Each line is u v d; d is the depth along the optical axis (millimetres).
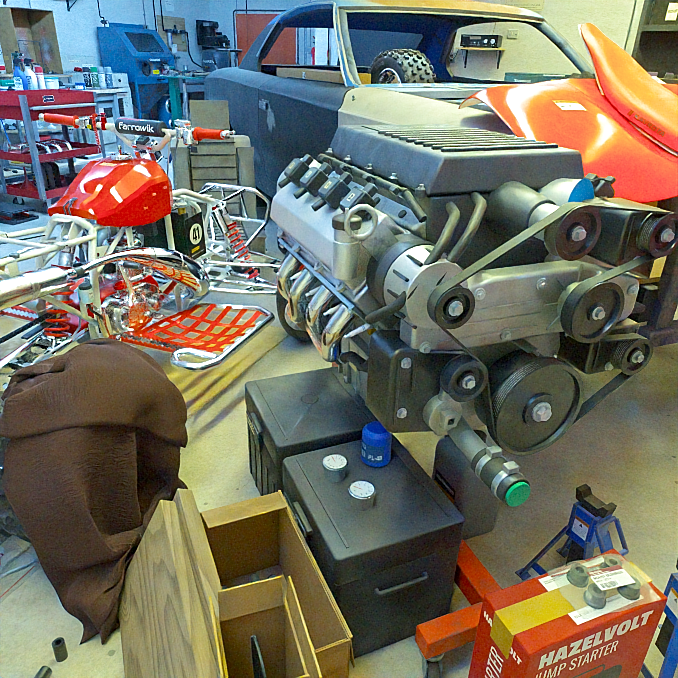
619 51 1844
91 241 1928
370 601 1251
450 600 1376
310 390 1731
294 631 843
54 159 4647
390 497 1320
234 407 2238
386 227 963
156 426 1537
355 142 1265
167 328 2233
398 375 971
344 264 990
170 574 1208
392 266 945
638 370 1129
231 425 2129
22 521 1335
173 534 1289
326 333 1134
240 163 3699
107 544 1377
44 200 4706
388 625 1314
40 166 4837
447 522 1254
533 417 1061
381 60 3192
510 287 994
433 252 904
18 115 4424
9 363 1891
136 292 2145
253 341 2743
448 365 966
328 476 1360
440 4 3204
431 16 4067
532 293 1020
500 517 1740
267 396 1695
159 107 9634
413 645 1354
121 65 8454
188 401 2256
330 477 1358
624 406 2326
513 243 892
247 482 1849
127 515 1481
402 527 1237
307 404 1661
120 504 1460
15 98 4323
